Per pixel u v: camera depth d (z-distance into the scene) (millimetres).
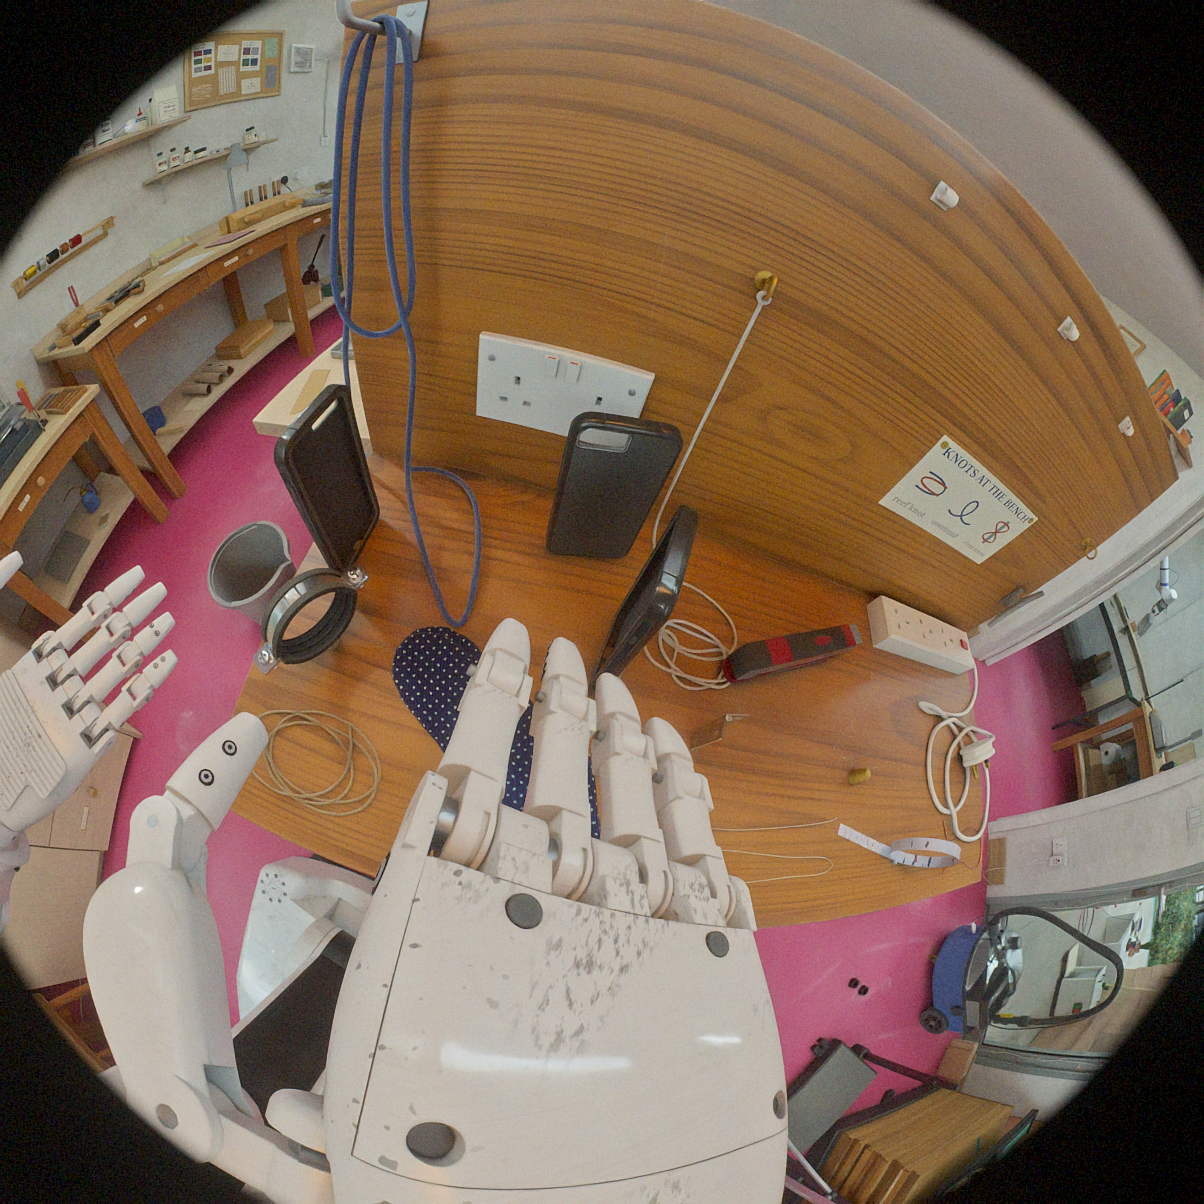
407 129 117
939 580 422
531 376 306
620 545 391
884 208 134
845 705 397
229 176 752
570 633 366
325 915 533
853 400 269
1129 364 100
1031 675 1992
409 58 70
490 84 105
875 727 393
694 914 63
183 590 1029
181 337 1146
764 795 332
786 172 138
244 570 988
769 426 315
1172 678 1128
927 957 946
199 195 676
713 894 75
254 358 1396
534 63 93
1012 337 161
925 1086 527
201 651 969
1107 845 582
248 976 383
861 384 255
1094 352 120
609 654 365
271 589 873
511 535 401
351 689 296
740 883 80
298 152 1030
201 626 1003
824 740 371
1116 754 1332
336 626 294
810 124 104
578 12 59
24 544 546
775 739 361
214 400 1229
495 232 206
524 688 100
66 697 87
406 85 87
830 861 309
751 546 455
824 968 921
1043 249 91
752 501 396
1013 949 650
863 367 242
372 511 368
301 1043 210
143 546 1032
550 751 89
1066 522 267
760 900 283
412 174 160
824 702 393
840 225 157
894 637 423
